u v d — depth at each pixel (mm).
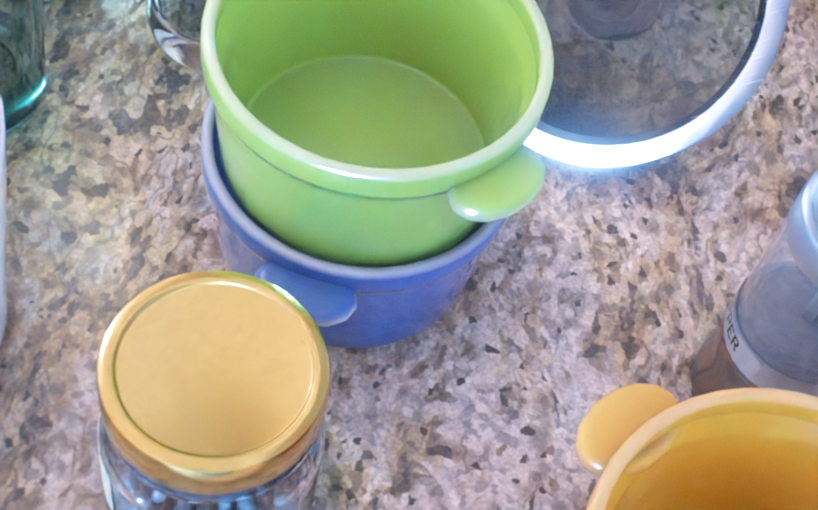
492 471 497
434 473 493
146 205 540
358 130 498
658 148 570
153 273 523
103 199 539
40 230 527
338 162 412
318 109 501
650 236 566
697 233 571
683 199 580
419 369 516
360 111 503
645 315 544
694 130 567
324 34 505
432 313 508
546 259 553
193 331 414
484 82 494
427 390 512
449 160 496
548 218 564
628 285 551
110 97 567
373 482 488
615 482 367
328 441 495
